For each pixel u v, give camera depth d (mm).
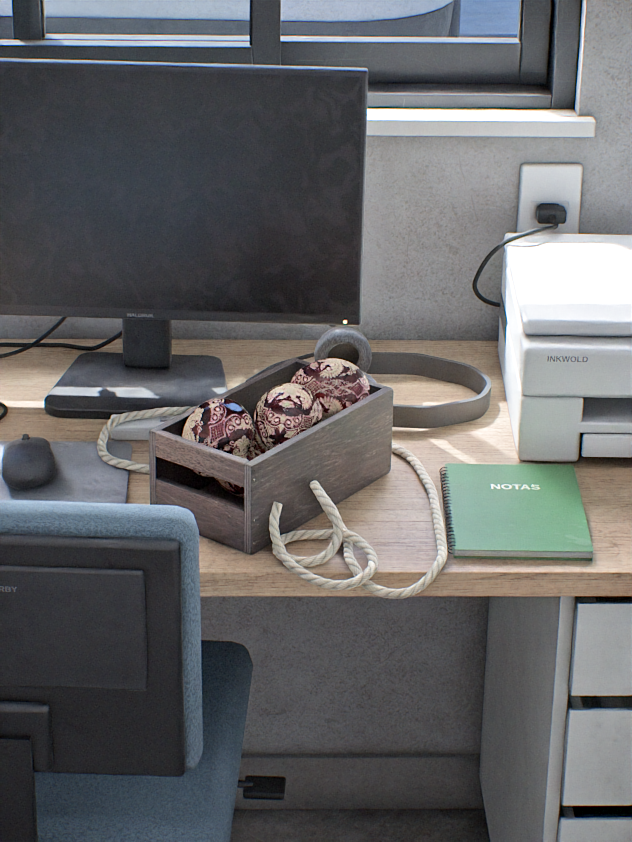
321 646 3019
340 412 2337
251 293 2569
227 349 2769
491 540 2272
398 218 2751
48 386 2652
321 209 2520
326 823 3090
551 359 2412
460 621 3008
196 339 2815
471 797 3120
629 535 2313
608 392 2428
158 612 2081
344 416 2331
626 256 2620
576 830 2399
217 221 2532
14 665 2115
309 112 2470
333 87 2456
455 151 2715
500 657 2842
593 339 2432
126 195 2523
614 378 2421
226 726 2461
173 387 2620
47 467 2373
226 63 2699
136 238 2545
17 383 2659
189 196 2520
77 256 2558
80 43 2691
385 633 3013
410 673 3042
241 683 2556
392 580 2234
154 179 2513
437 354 2764
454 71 2743
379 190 2734
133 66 2457
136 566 2056
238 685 2548
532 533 2288
